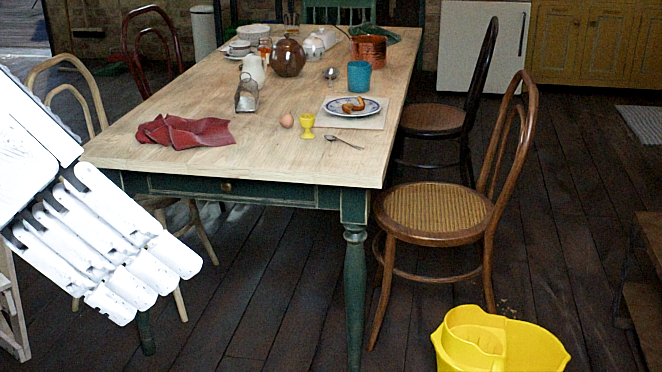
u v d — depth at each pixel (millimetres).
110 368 2033
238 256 2632
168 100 2107
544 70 4446
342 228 2830
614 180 3231
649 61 4283
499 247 2667
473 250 2650
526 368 1866
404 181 3252
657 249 1816
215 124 1831
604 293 2361
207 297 2378
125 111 4287
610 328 2178
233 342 2146
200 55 5085
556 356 1745
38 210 333
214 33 5011
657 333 1903
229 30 4806
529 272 2508
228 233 2803
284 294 2390
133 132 1847
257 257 2623
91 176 320
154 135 1725
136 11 2836
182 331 2200
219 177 1736
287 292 2401
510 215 2915
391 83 2242
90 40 5505
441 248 2668
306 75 2345
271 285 2443
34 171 307
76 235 344
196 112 1995
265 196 1735
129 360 2070
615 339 2125
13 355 2071
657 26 4174
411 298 2357
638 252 2613
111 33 5439
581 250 2635
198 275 2510
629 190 3126
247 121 1915
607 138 3743
